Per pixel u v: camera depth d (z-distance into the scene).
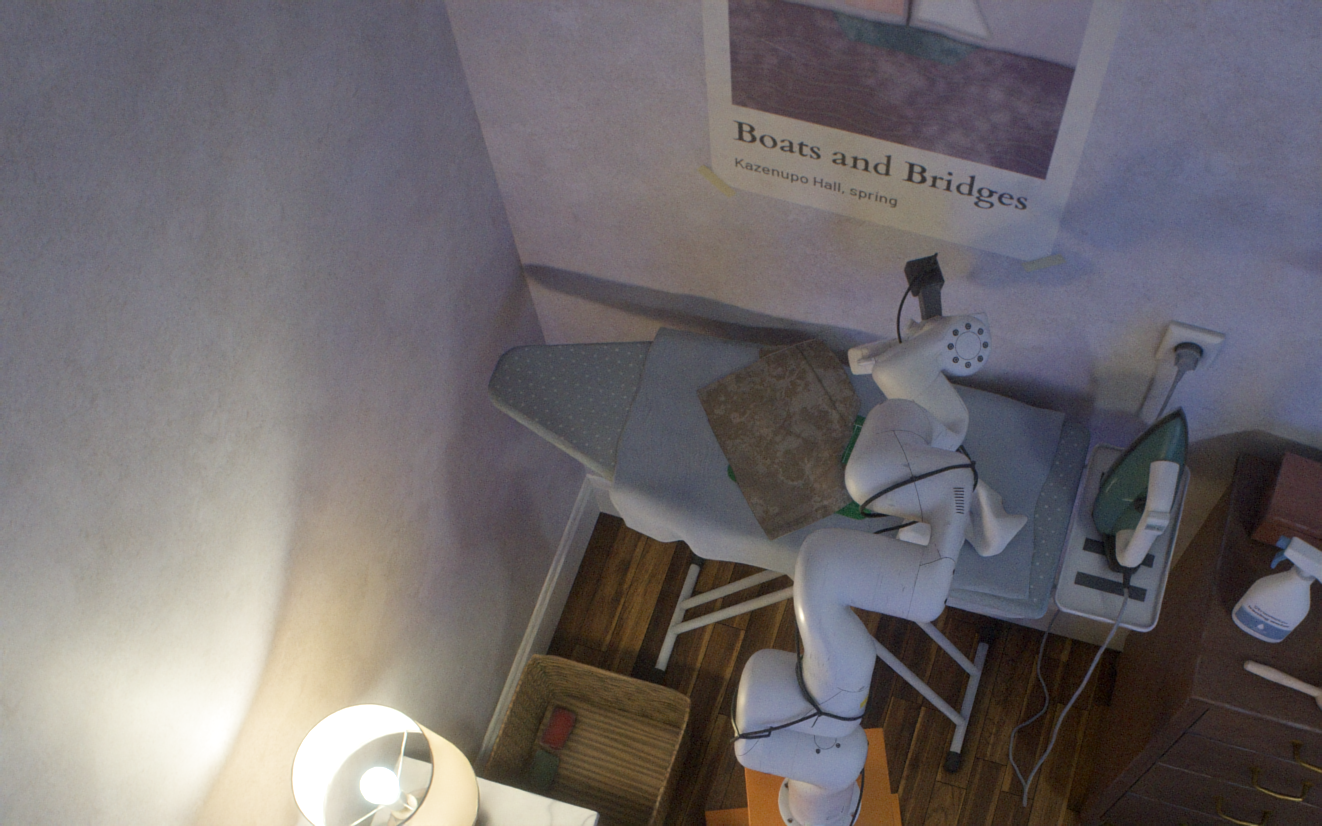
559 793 2.714
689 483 1.955
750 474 1.954
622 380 2.012
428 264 1.791
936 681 2.791
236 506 1.489
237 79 1.230
